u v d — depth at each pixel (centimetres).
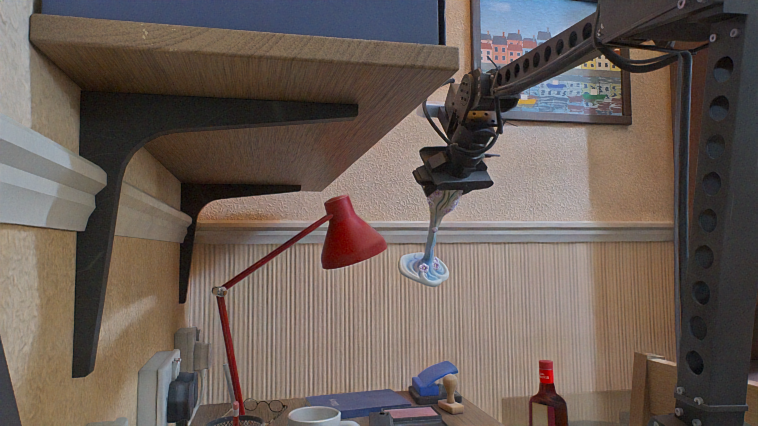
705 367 41.2
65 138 43.8
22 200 33.4
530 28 151.9
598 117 153.4
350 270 137.3
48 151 34.1
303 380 133.0
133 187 58.0
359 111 55.4
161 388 71.8
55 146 35.3
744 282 40.3
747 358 41.1
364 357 136.6
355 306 137.0
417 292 140.6
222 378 129.1
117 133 47.8
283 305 133.3
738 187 39.2
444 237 142.3
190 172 96.9
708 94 41.0
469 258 144.3
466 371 141.9
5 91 33.4
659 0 42.2
